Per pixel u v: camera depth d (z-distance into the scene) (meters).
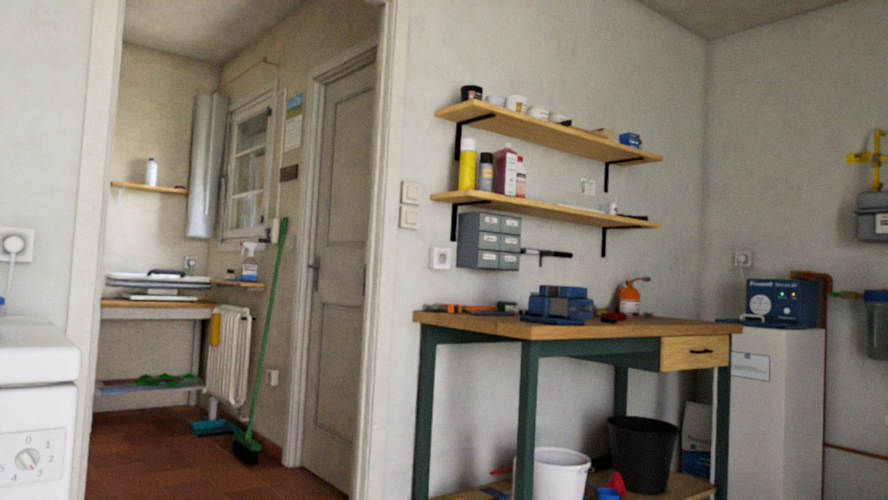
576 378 2.759
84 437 1.535
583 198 2.799
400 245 2.152
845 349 2.854
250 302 3.600
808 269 3.007
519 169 2.400
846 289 2.869
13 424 0.898
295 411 3.034
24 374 0.904
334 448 2.782
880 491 2.705
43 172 1.485
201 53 4.176
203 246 4.332
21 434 0.901
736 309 3.275
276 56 3.563
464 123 2.295
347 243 2.853
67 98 1.518
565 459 2.193
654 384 3.157
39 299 1.478
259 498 2.587
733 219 3.325
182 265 4.241
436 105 2.258
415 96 2.197
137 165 4.064
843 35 2.960
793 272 2.955
